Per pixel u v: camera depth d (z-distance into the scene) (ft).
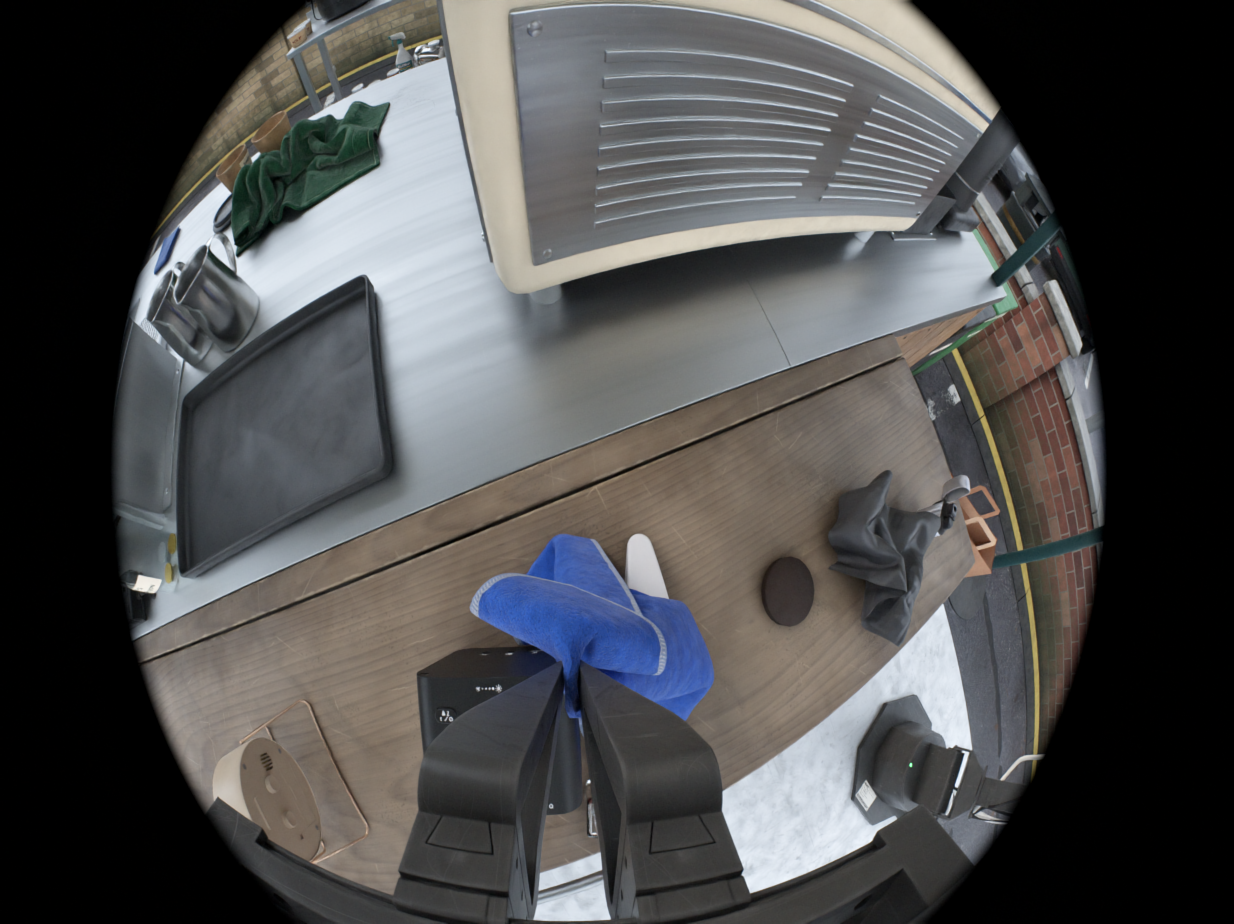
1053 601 3.704
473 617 0.930
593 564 0.784
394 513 0.972
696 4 0.402
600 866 1.254
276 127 1.198
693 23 0.428
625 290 1.222
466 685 0.597
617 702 0.288
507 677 0.609
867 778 1.387
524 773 0.193
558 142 0.587
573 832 0.811
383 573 0.929
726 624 0.987
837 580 1.046
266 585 0.865
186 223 1.223
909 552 1.038
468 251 1.215
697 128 0.646
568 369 1.128
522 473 1.036
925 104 0.597
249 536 0.829
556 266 0.906
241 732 0.723
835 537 1.019
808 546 1.064
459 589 0.943
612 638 0.435
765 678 0.958
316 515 0.941
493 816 0.166
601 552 0.874
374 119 1.411
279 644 0.829
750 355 1.207
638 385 1.136
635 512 1.040
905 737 1.329
